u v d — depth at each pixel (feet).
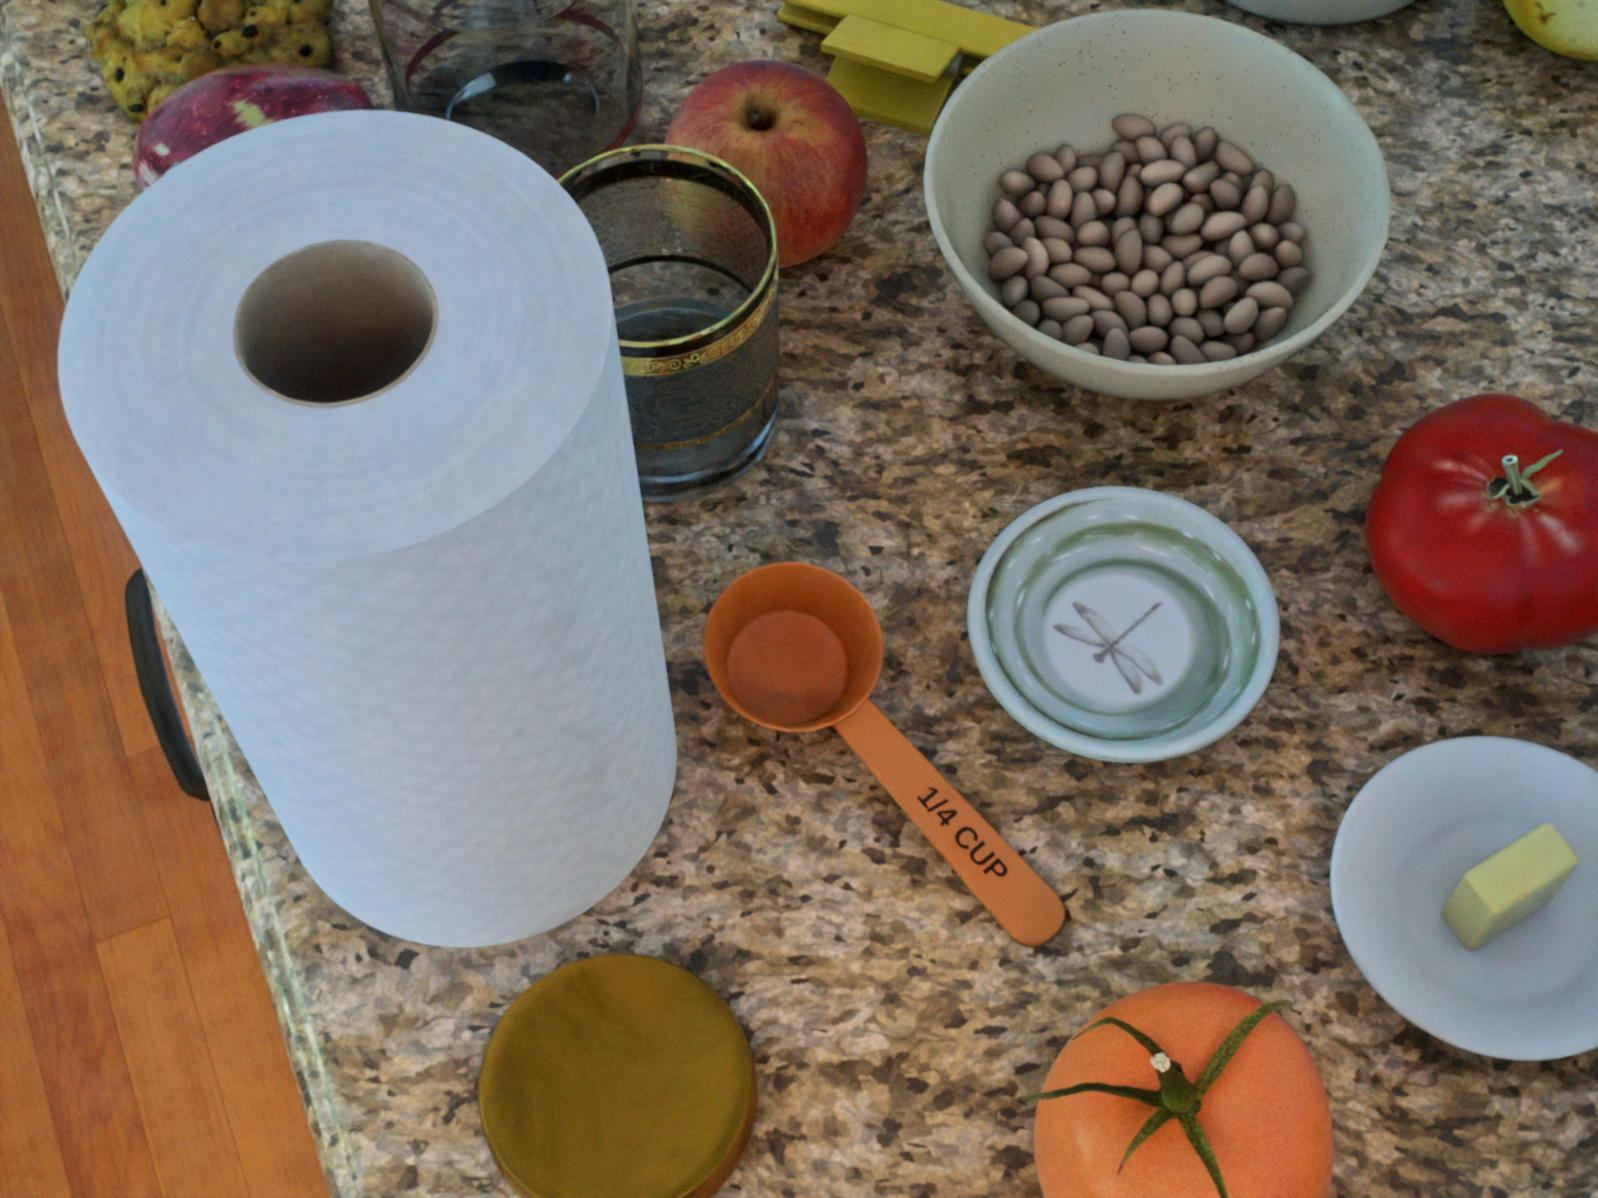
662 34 2.812
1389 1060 2.185
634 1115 2.124
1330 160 2.508
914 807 2.271
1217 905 2.262
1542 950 2.209
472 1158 2.155
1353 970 2.228
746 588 2.349
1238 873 2.278
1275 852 2.288
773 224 2.290
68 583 5.923
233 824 2.339
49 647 5.835
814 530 2.473
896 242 2.654
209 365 1.668
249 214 1.734
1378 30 2.798
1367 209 2.436
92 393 1.658
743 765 2.342
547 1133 2.117
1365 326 2.588
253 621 1.684
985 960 2.239
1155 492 2.399
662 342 2.224
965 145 2.518
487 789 1.953
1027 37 2.521
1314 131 2.519
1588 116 2.729
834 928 2.257
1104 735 2.307
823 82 2.513
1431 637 2.399
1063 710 2.328
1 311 6.340
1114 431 2.527
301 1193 5.163
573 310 1.686
